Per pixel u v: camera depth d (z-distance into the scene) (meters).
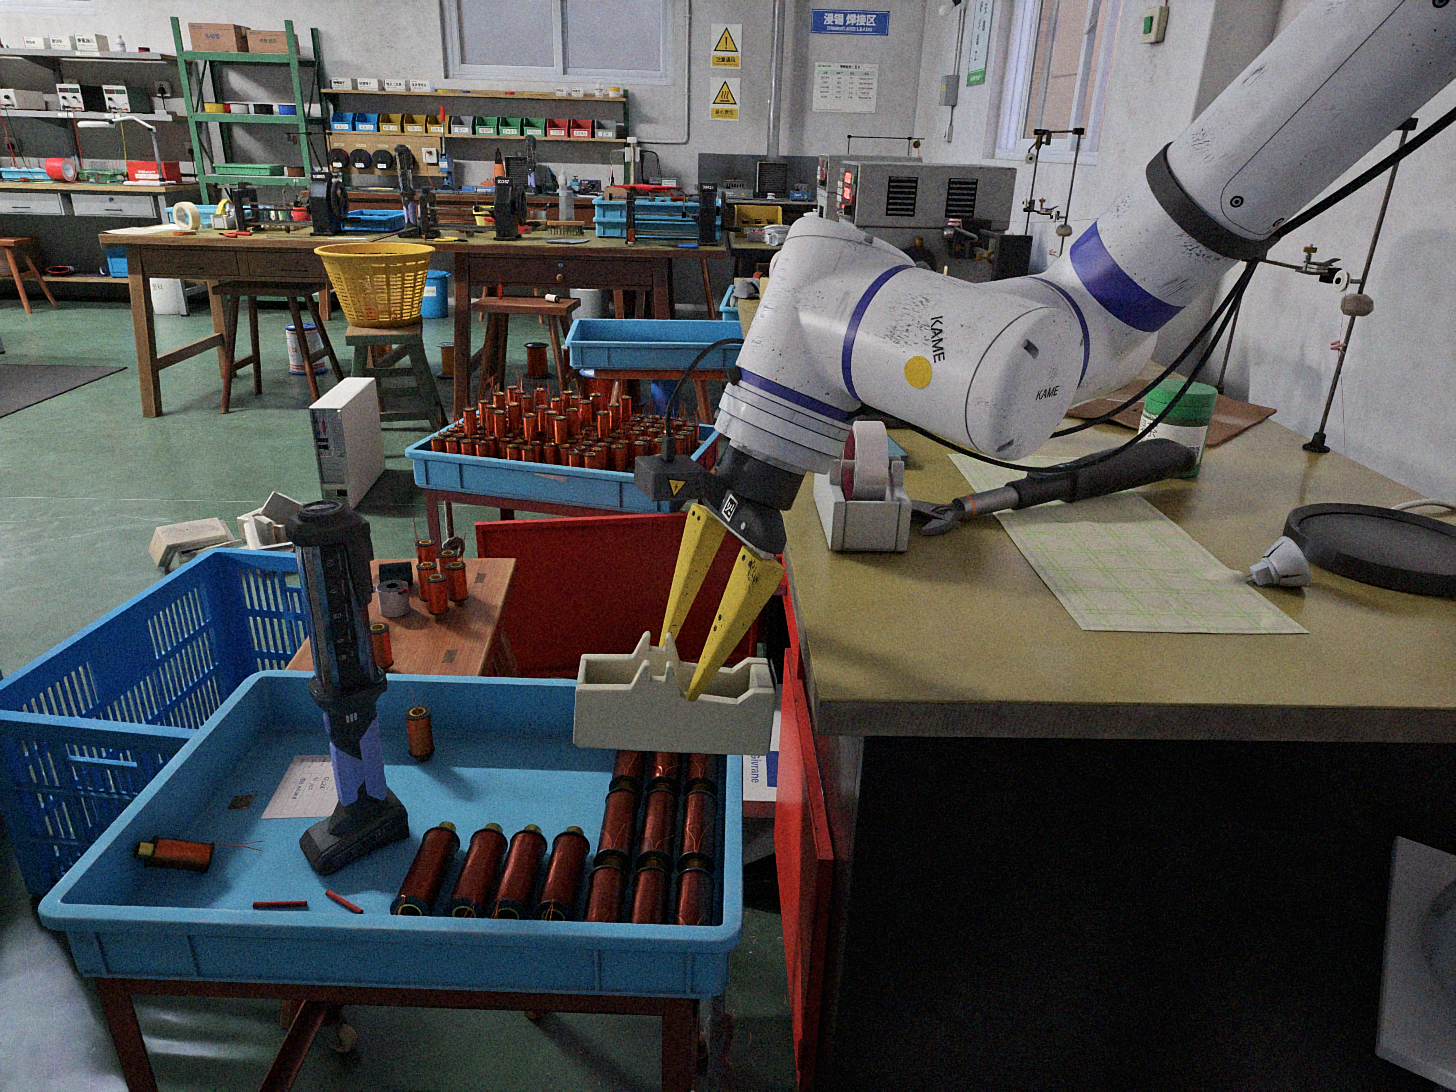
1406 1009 0.606
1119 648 0.743
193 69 6.030
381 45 6.057
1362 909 0.842
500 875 0.847
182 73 5.708
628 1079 1.228
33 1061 1.229
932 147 5.780
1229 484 1.120
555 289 6.666
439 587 1.258
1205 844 0.811
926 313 0.598
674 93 6.194
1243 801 0.793
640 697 0.728
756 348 0.680
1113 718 0.676
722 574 1.791
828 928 0.945
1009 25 4.510
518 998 0.787
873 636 0.751
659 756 1.004
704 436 2.049
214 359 4.940
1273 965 0.867
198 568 1.826
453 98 6.183
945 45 5.509
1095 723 0.677
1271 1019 0.893
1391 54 0.499
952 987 0.870
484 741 1.075
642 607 1.786
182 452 3.526
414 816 0.954
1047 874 0.820
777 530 0.691
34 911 1.462
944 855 0.810
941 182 1.409
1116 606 0.809
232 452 3.541
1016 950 0.854
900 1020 0.886
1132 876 0.823
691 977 0.761
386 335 3.374
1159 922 0.844
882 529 0.889
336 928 0.732
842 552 0.903
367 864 0.890
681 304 6.721
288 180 5.951
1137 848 0.811
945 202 1.420
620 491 1.758
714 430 2.038
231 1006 1.313
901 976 0.864
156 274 3.760
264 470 3.365
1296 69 0.528
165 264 3.745
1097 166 3.340
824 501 0.944
